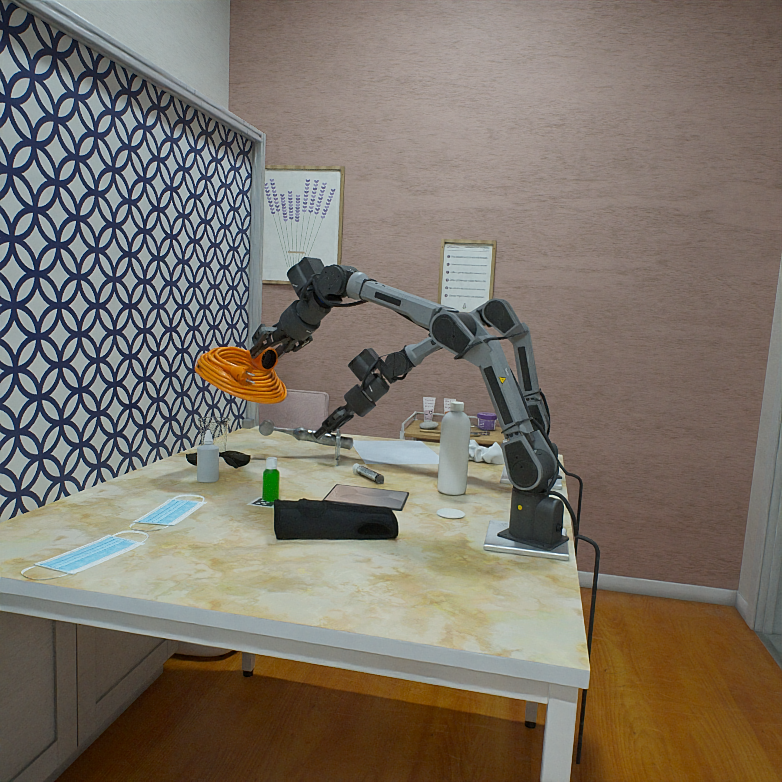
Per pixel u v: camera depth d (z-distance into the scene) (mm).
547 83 2804
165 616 886
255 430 2034
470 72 2858
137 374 1500
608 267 2847
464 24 2839
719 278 2769
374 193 3000
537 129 2834
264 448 1801
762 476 2729
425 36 2875
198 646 2249
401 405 3098
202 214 1723
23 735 1499
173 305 1623
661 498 2924
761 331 2763
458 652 803
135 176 1436
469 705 2089
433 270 2992
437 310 1213
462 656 802
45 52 1161
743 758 1909
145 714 1964
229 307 1912
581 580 3028
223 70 3007
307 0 2952
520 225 2896
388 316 3058
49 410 1238
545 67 2798
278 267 3122
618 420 2918
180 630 895
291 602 903
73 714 1657
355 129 2982
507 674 793
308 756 1820
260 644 871
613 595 2958
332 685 2158
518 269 2920
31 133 1144
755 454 2827
